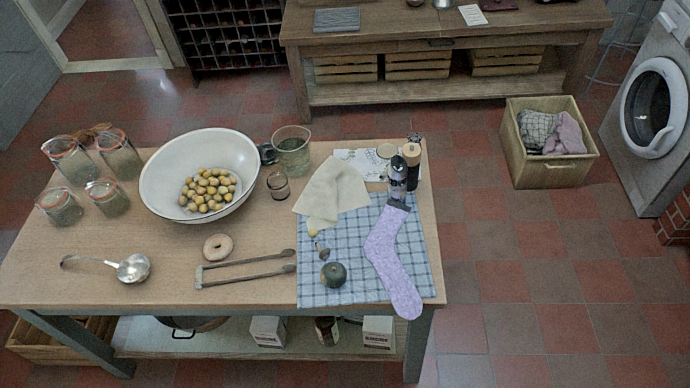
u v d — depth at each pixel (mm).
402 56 2561
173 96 3065
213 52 2860
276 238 1281
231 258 1252
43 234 1369
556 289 1941
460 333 1858
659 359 1723
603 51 2950
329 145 1499
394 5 2373
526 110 2358
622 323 1823
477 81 2633
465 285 1992
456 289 1983
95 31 3732
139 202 1416
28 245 1347
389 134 2639
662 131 1791
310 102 2650
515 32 2187
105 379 1871
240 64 2898
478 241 2127
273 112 2861
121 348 1742
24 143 2894
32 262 1306
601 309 1867
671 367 1701
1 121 2820
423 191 1340
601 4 2204
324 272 1142
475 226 2182
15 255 1328
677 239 1976
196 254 1271
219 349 1704
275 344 1646
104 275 1255
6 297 1238
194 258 1263
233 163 1455
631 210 2158
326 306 1134
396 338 1669
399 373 1780
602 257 2016
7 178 2700
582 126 2201
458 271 2038
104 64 3399
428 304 1121
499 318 1883
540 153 2280
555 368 1738
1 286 1263
